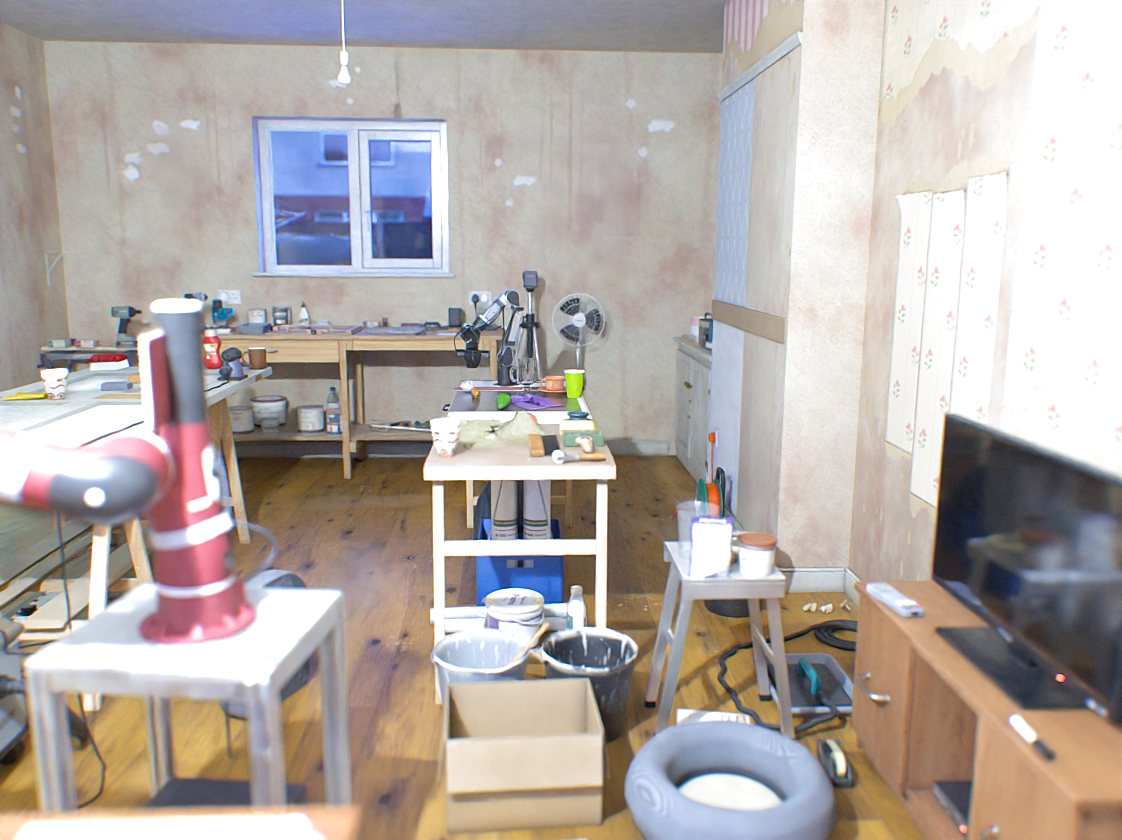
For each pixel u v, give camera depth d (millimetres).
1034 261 2368
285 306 5859
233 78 5599
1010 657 1990
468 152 5749
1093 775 1564
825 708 2679
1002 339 2526
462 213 5813
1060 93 2253
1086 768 1585
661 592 3685
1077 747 1652
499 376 4203
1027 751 1639
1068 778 1554
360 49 5608
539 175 5796
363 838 2136
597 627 2769
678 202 5871
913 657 2161
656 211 5874
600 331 5993
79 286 5771
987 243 2604
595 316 5758
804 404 3578
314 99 5645
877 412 3405
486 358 5986
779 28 3622
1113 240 2054
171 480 1640
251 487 5251
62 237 5713
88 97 5575
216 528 1692
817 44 3339
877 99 3385
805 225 3454
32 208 5378
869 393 3482
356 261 5969
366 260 5986
